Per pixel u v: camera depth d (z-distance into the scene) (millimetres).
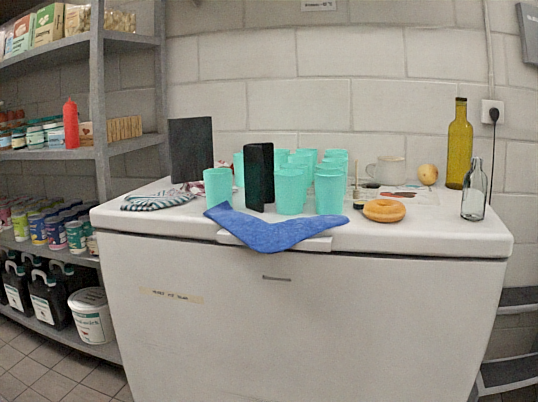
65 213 1568
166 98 1625
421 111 1374
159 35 1536
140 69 1657
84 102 1785
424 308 864
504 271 795
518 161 1296
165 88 1611
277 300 968
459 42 1268
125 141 1442
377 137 1445
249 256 962
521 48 1187
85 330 1538
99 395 1430
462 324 844
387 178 1233
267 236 888
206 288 1021
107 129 1409
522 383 1023
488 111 1255
